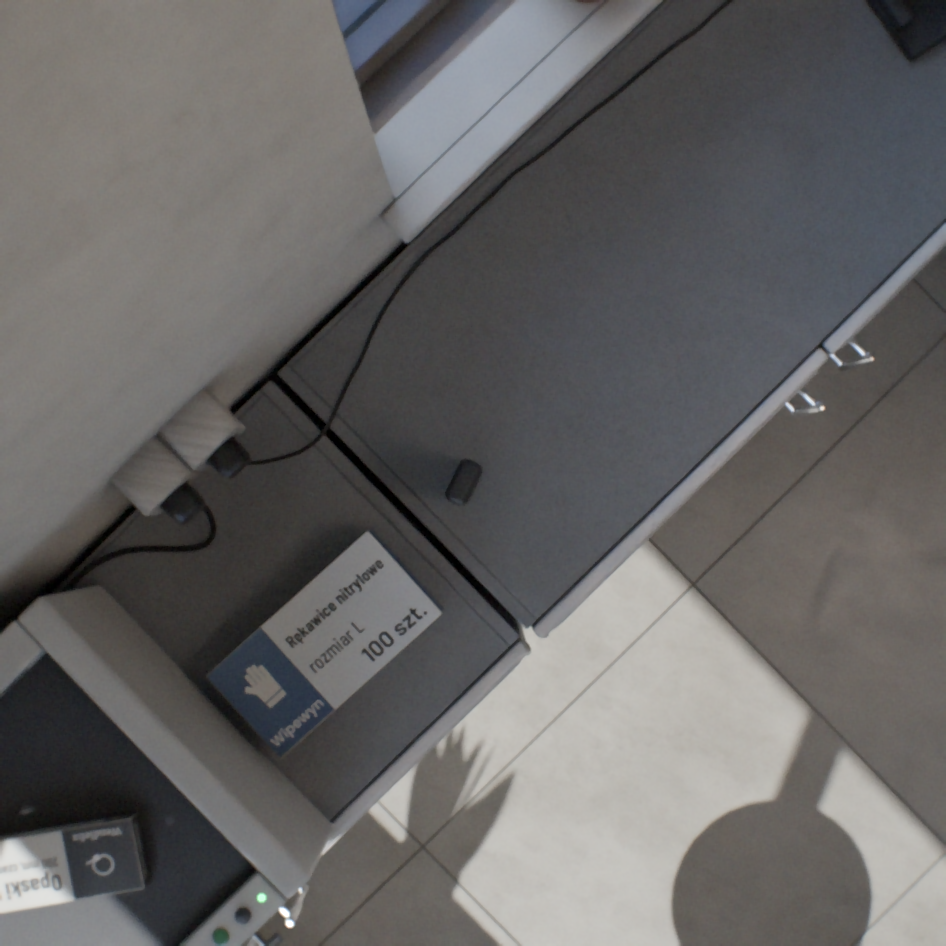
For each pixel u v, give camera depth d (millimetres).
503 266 1834
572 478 1828
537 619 1854
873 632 2602
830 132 1839
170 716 1613
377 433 1829
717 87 1840
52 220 890
